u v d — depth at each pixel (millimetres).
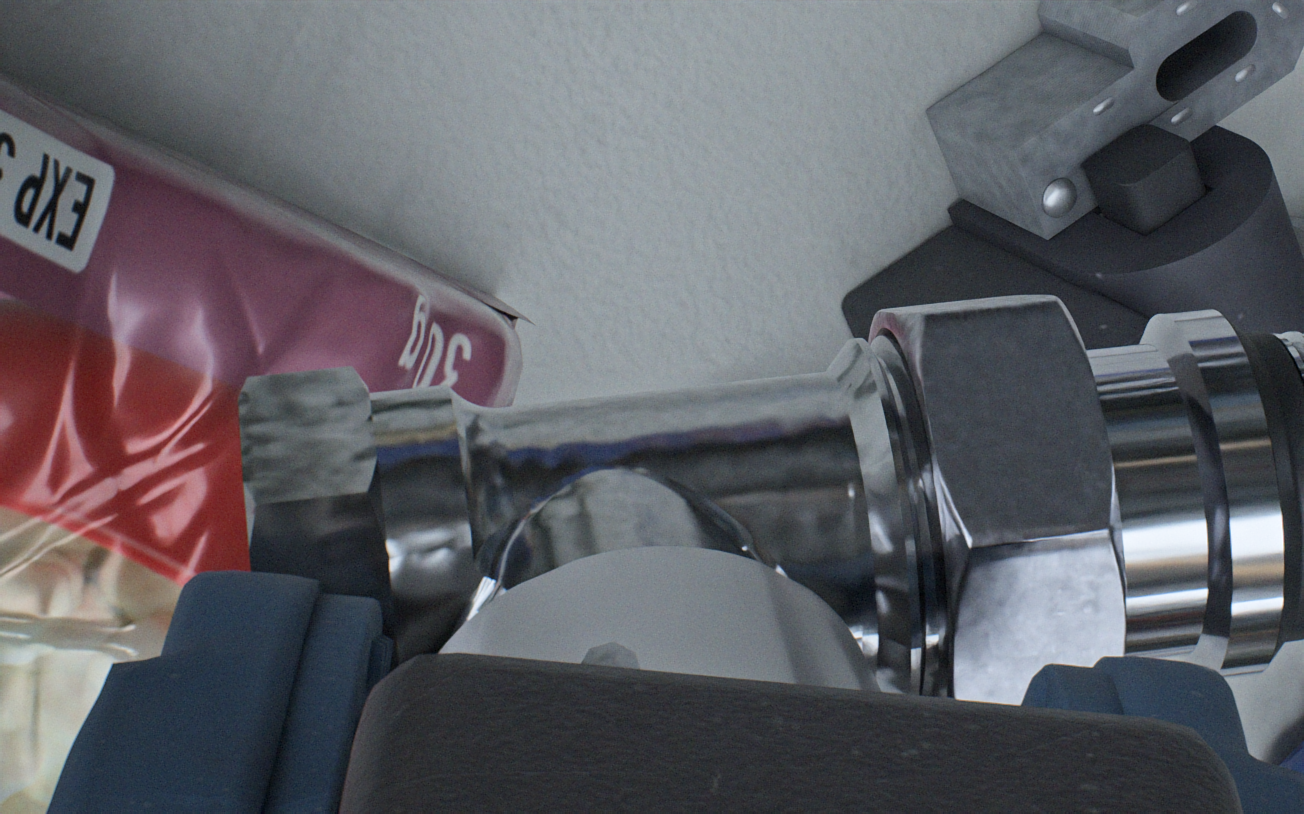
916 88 445
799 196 440
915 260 449
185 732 171
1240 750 186
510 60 411
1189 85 446
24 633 346
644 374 434
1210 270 427
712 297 436
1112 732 126
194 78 389
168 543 348
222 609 184
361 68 400
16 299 337
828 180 441
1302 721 516
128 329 346
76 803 164
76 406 344
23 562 344
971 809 119
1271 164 436
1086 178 439
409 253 410
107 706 173
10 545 343
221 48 390
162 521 348
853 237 446
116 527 347
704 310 436
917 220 451
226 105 392
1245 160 439
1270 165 436
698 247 433
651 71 422
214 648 180
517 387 424
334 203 403
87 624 348
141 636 351
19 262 337
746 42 429
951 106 445
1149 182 430
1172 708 188
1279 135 482
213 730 171
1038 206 436
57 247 340
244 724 172
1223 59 449
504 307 411
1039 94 441
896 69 443
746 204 435
